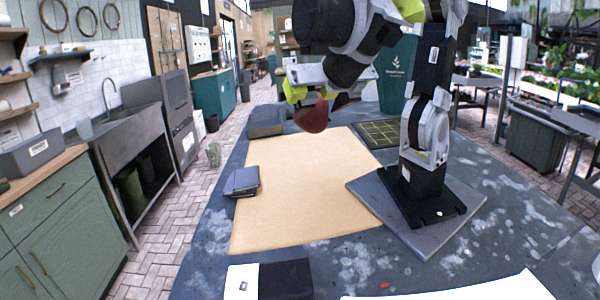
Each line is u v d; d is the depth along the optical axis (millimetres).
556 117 1207
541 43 8134
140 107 1873
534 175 1721
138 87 1872
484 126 3074
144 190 1805
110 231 1104
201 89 3890
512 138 2105
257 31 11735
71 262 726
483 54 6145
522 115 1912
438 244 284
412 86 342
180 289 254
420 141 329
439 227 313
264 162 588
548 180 1592
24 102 739
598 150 1127
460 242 287
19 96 701
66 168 799
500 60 2230
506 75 2133
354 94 337
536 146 1732
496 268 228
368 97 1144
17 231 457
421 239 300
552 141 1511
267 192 464
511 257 233
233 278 245
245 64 9169
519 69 1999
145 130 1641
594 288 135
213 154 2517
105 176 1119
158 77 1878
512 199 338
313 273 284
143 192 1773
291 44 2556
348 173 507
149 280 1159
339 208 402
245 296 225
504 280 207
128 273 1175
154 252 1387
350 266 288
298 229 363
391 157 555
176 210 1868
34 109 802
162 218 1753
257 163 585
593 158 1184
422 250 282
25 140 694
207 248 327
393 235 328
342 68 261
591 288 137
